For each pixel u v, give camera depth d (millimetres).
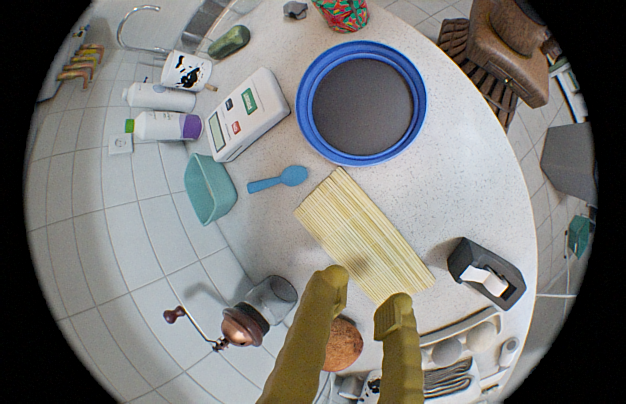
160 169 371
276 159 301
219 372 190
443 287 193
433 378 163
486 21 140
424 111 162
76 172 136
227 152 300
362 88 206
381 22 169
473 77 368
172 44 546
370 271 242
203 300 290
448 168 177
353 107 218
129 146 297
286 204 307
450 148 171
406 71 169
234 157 338
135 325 135
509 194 130
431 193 193
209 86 356
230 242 424
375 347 268
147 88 272
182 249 323
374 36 181
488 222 152
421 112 168
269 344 320
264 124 262
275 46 261
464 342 158
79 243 107
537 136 395
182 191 401
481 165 151
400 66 171
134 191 282
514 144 543
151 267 240
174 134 337
